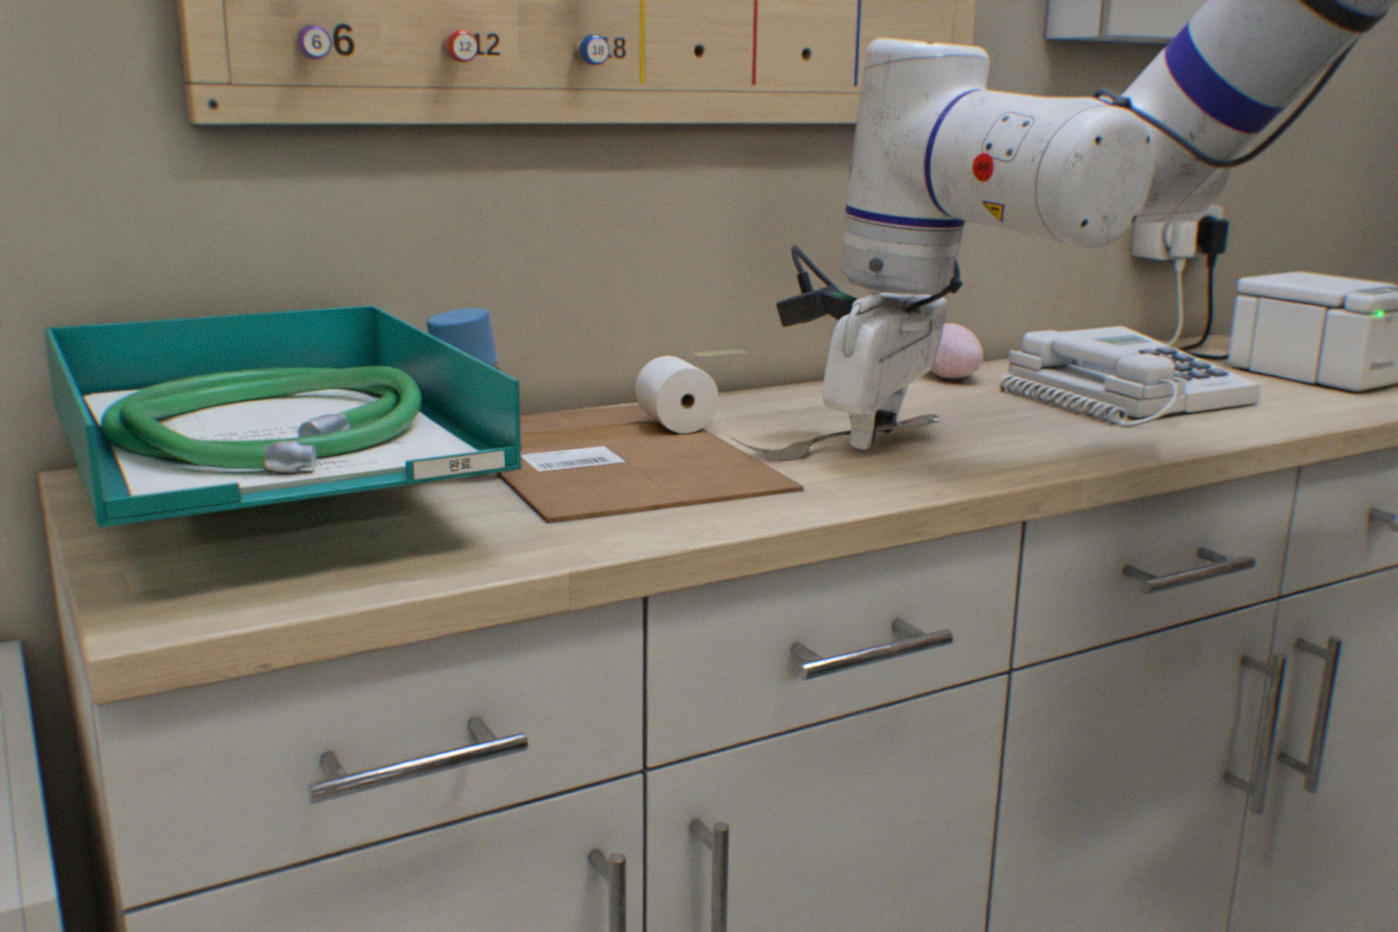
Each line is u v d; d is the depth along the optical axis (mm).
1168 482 1105
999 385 1374
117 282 1021
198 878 772
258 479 782
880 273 1040
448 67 1075
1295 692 1309
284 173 1062
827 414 1241
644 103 1171
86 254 1004
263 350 1057
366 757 807
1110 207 909
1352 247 1790
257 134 1044
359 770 807
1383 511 1280
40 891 725
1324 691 1262
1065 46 1441
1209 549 1178
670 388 1129
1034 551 1062
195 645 722
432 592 792
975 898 1140
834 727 1001
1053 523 1065
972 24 1330
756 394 1318
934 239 1035
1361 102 1719
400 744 816
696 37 1179
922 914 1110
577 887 916
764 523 926
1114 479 1069
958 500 988
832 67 1260
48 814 1101
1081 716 1148
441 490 992
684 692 919
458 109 1088
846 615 977
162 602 771
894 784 1051
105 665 700
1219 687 1241
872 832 1053
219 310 1064
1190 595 1181
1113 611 1132
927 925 1117
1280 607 1257
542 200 1180
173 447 791
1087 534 1089
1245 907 1367
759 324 1333
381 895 838
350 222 1099
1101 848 1213
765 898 1011
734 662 934
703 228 1271
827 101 1267
